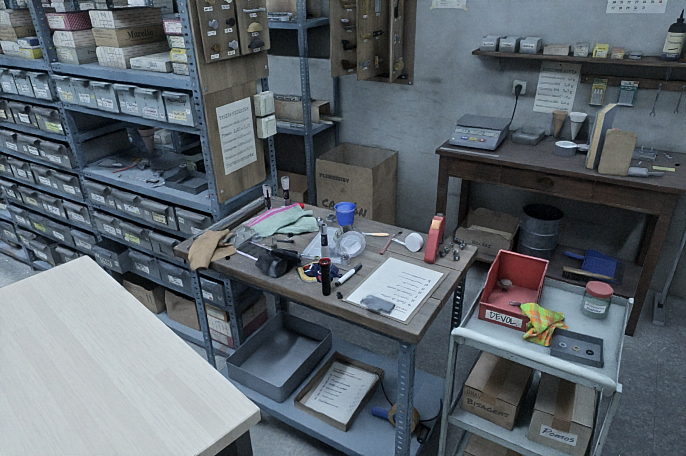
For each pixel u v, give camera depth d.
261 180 2.239
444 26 3.003
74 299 1.533
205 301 2.409
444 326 2.761
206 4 1.713
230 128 1.991
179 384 1.208
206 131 1.901
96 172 2.464
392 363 2.213
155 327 1.403
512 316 1.452
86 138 2.491
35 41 2.352
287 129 3.475
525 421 1.582
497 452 1.688
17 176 2.892
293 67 3.709
